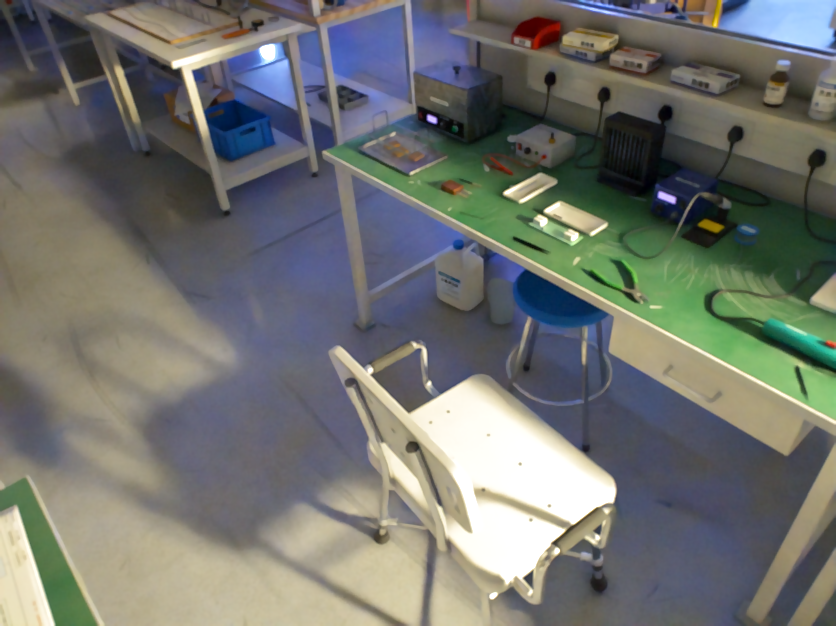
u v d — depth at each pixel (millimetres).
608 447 2229
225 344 2770
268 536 2055
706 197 1620
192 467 2282
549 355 2589
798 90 1707
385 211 3513
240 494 2183
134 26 3469
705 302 1545
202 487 2215
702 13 1967
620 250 1728
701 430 2258
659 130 1819
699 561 1898
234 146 3614
